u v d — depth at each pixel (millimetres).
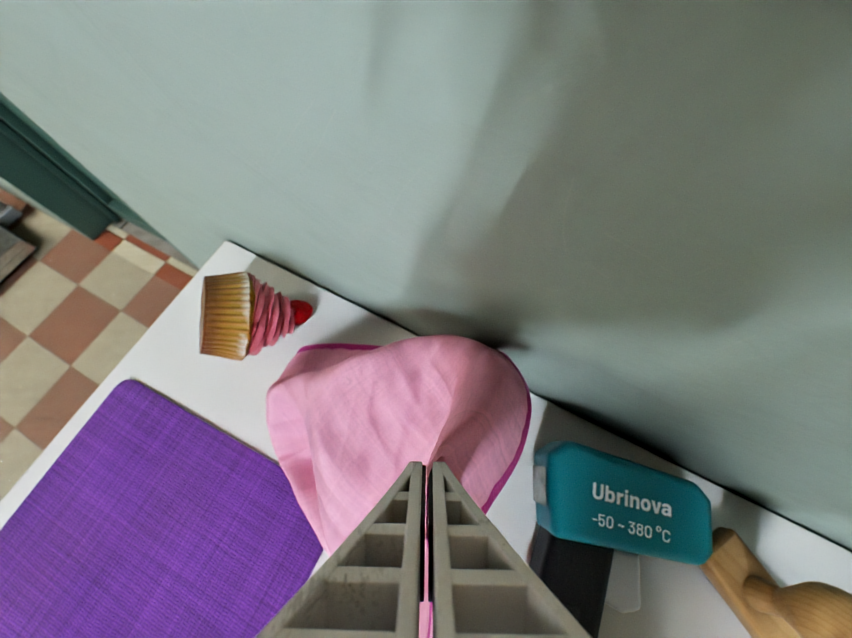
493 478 139
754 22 60
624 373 185
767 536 237
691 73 70
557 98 86
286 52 115
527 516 244
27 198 1129
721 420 177
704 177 85
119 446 263
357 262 235
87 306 1156
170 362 291
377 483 173
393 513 92
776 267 95
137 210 439
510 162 109
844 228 79
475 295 193
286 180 188
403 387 192
